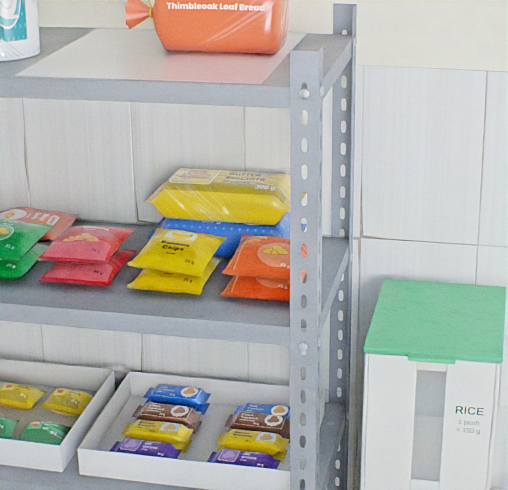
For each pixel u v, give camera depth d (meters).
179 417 2.029
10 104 2.084
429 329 1.805
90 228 1.884
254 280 1.790
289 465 1.952
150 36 1.909
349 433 2.177
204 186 1.916
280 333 1.710
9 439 2.003
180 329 1.742
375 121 1.957
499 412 2.099
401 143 1.961
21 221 1.935
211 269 1.863
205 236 1.871
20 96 1.663
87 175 2.102
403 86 1.926
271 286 1.777
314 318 1.688
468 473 1.794
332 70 1.696
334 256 1.956
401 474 1.818
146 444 1.941
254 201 1.895
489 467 1.782
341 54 1.776
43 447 1.929
